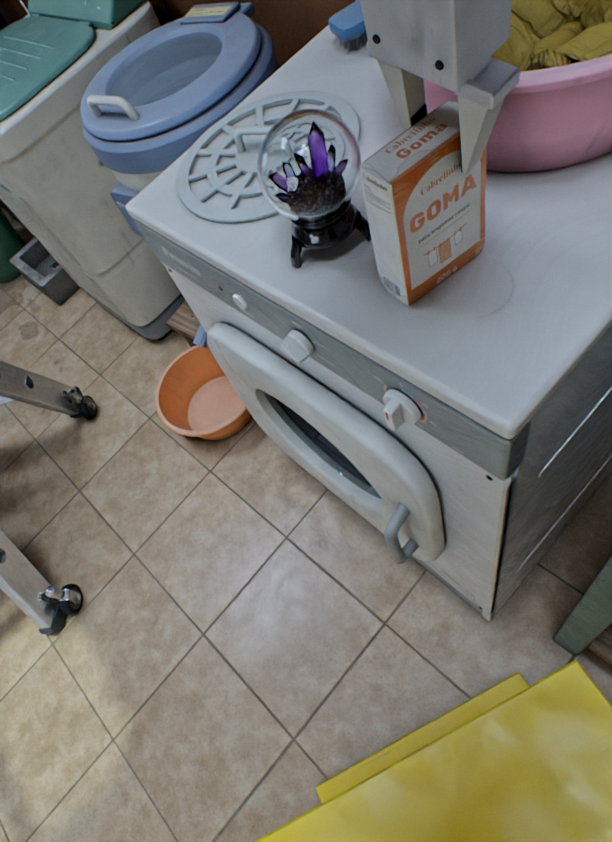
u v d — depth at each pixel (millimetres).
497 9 320
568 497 896
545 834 361
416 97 423
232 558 1363
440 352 487
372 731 1080
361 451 676
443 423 516
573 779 370
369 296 547
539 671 1040
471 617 1124
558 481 736
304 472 1417
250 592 1304
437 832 380
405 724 1068
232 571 1346
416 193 429
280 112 756
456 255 508
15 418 1889
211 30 1055
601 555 1103
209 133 788
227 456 1521
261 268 620
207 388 1667
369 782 407
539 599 1100
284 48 1186
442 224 469
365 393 626
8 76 1256
